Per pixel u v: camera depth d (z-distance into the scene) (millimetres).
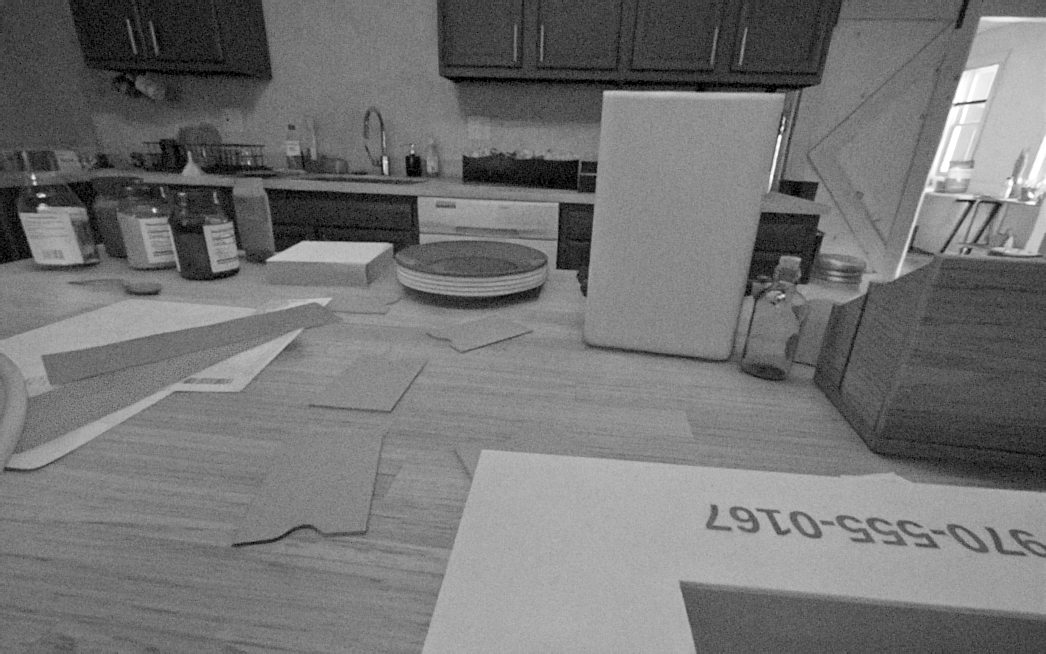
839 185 3923
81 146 2683
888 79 3643
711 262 417
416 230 2131
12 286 581
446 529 242
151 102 2672
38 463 276
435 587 210
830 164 3876
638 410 358
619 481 165
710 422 345
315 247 693
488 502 153
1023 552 141
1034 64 4830
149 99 2667
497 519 147
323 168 2564
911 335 288
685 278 426
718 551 138
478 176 2158
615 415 350
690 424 342
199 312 518
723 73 2044
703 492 161
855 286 418
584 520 147
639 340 455
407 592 208
